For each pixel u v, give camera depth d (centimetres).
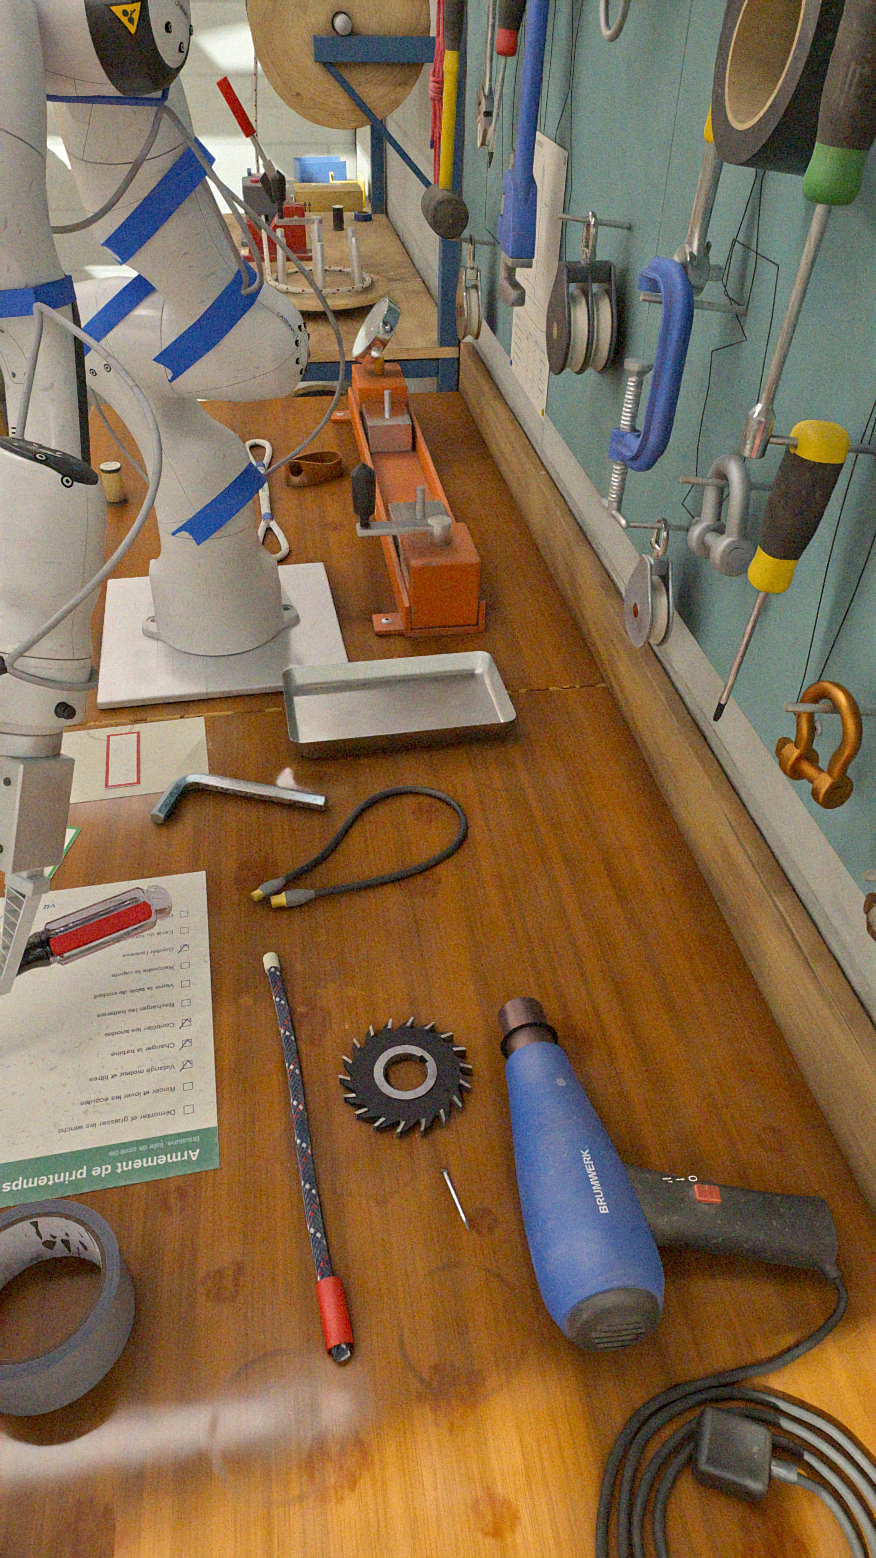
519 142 109.6
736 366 75.1
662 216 86.4
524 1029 75.4
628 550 112.3
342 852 95.1
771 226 68.2
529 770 105.0
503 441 159.4
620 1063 77.7
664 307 69.4
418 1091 74.4
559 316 97.4
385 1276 65.0
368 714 110.8
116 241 89.2
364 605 130.5
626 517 101.9
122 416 104.6
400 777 103.8
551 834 97.5
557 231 116.6
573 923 88.7
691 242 70.8
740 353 74.3
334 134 360.0
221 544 111.7
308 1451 57.4
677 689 101.4
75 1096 74.5
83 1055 77.3
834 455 56.2
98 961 84.4
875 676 60.6
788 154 54.6
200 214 90.1
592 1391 60.0
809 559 67.0
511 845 96.2
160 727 109.5
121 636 121.5
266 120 354.2
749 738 86.1
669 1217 63.7
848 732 56.6
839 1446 58.0
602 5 84.5
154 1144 71.7
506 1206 68.7
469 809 100.1
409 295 226.7
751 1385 60.4
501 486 159.9
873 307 57.6
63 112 81.8
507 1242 66.8
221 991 82.3
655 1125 73.6
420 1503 55.6
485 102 126.3
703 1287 64.8
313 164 346.0
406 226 258.2
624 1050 78.6
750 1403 59.7
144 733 108.6
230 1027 79.6
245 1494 55.7
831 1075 72.5
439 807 100.3
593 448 110.6
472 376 179.4
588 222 93.3
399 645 123.2
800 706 57.3
